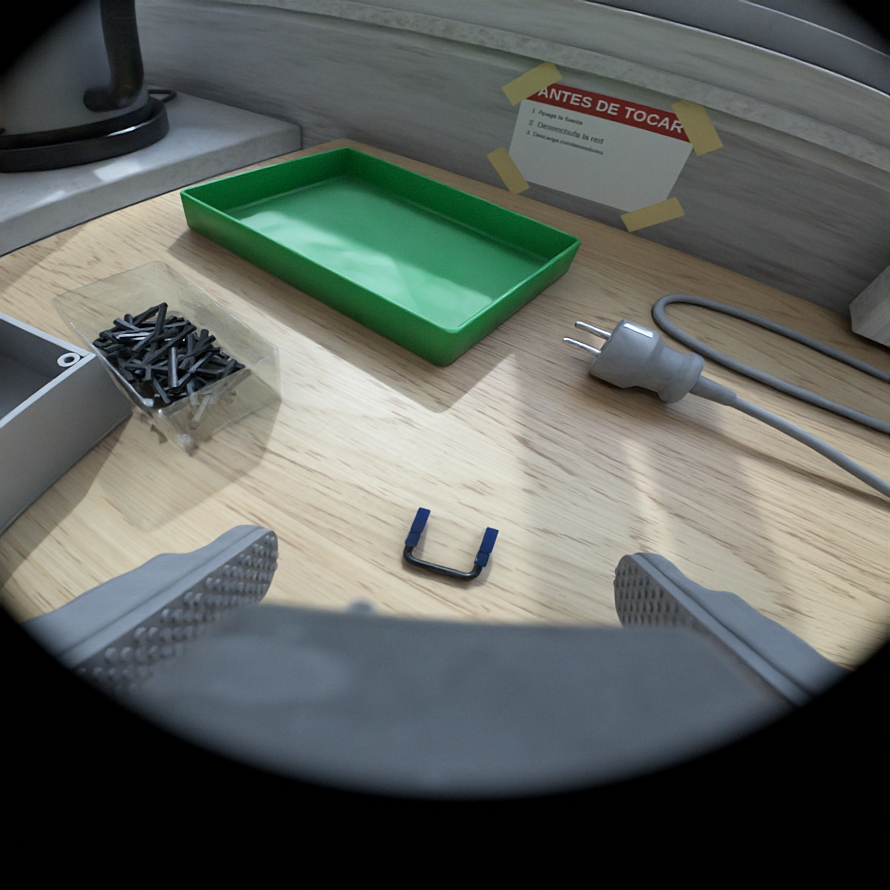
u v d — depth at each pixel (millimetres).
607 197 369
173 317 211
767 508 194
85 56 291
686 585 103
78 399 151
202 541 149
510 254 317
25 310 212
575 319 277
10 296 217
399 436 195
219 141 398
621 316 287
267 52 417
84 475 158
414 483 180
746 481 204
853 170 276
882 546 185
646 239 375
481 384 225
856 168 274
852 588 168
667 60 286
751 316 303
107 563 137
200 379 189
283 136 444
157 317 204
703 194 334
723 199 330
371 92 400
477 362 236
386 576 151
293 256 237
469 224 335
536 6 298
